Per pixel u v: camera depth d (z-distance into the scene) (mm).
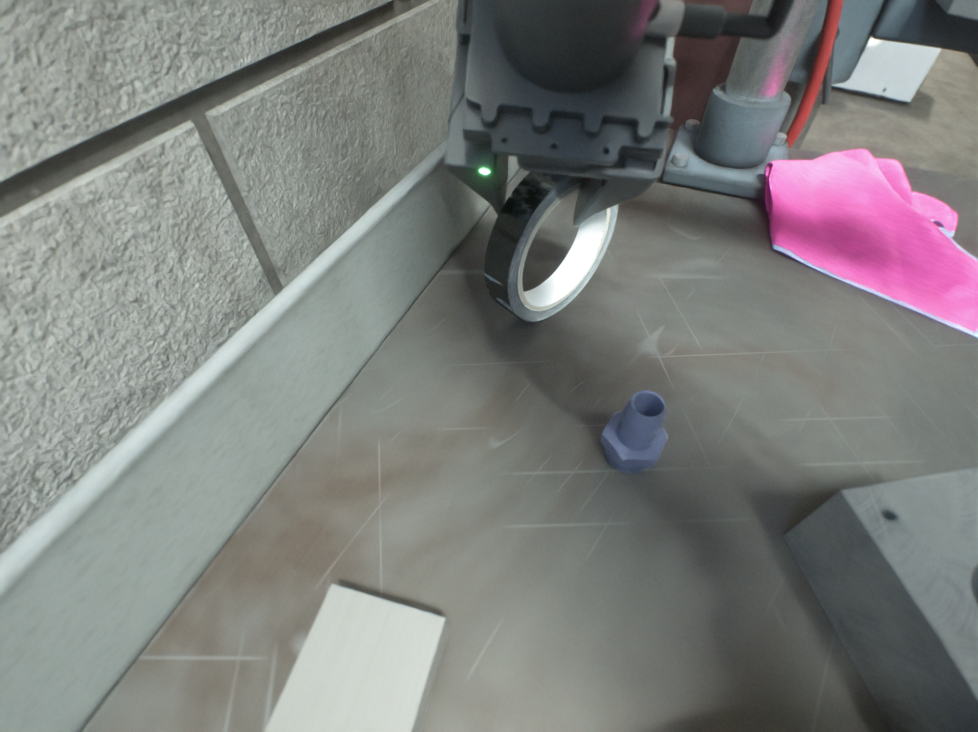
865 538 179
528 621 204
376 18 334
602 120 178
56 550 151
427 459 256
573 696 186
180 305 255
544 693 187
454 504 240
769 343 309
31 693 156
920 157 2334
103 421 235
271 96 270
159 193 227
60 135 184
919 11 625
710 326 320
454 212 354
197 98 234
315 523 234
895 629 170
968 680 146
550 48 151
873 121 2614
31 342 196
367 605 190
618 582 214
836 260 362
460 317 328
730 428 267
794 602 207
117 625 181
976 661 149
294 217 315
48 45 171
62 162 190
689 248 378
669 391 284
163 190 228
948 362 297
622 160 194
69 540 154
